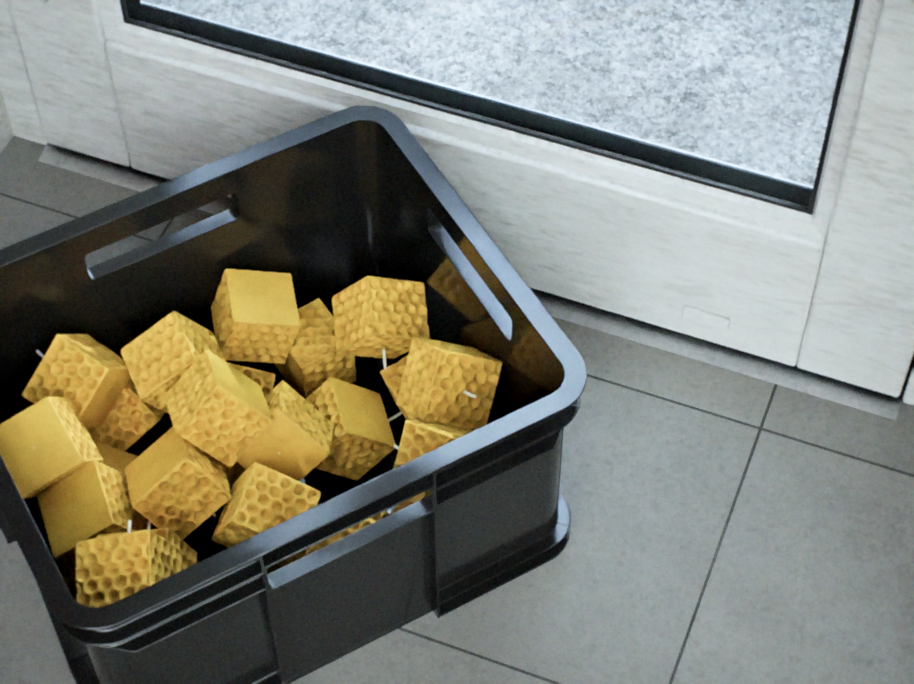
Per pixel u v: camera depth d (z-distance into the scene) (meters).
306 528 1.298
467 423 1.501
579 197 1.591
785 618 1.520
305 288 1.667
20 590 1.542
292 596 1.382
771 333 1.634
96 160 1.829
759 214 1.535
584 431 1.634
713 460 1.614
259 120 1.676
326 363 1.618
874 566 1.549
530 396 1.478
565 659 1.499
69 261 1.480
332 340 1.624
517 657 1.501
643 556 1.557
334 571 1.387
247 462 1.502
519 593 1.536
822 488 1.596
